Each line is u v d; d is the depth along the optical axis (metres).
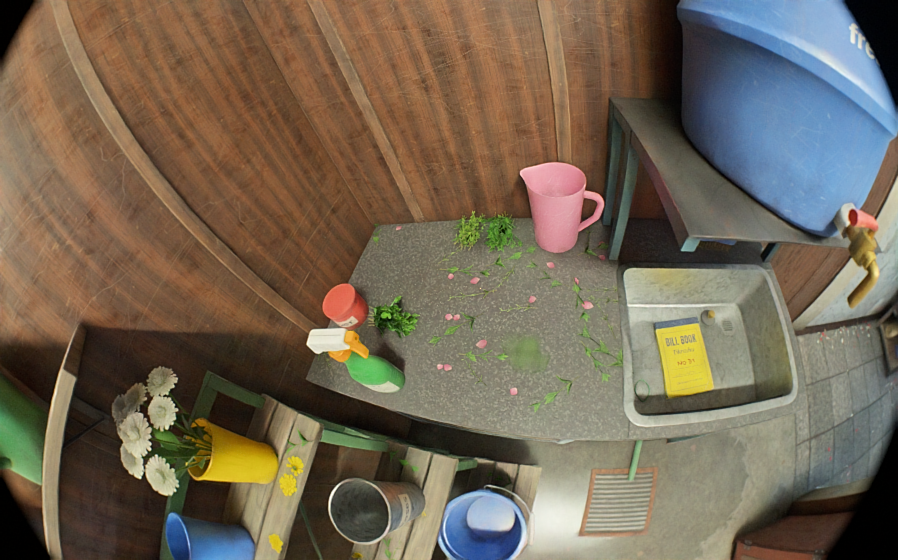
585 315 0.482
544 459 0.884
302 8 0.350
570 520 0.681
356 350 0.375
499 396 0.447
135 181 0.242
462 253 0.684
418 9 0.347
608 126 0.436
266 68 0.445
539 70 0.396
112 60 0.125
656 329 0.518
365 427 0.831
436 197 0.723
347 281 0.781
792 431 0.348
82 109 0.109
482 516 0.604
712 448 0.590
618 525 0.587
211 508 0.286
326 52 0.438
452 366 0.510
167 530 0.147
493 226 0.651
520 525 0.464
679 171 0.229
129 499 0.133
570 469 0.820
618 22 0.270
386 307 0.591
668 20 0.221
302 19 0.371
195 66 0.288
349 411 0.762
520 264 0.609
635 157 0.342
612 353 0.421
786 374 0.216
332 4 0.346
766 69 0.073
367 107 0.536
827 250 0.269
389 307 0.586
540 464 0.876
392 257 0.753
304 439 0.374
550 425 0.386
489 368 0.486
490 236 0.620
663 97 0.339
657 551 0.428
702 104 0.185
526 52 0.375
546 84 0.414
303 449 0.367
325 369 0.589
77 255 0.153
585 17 0.287
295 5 0.342
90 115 0.128
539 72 0.399
